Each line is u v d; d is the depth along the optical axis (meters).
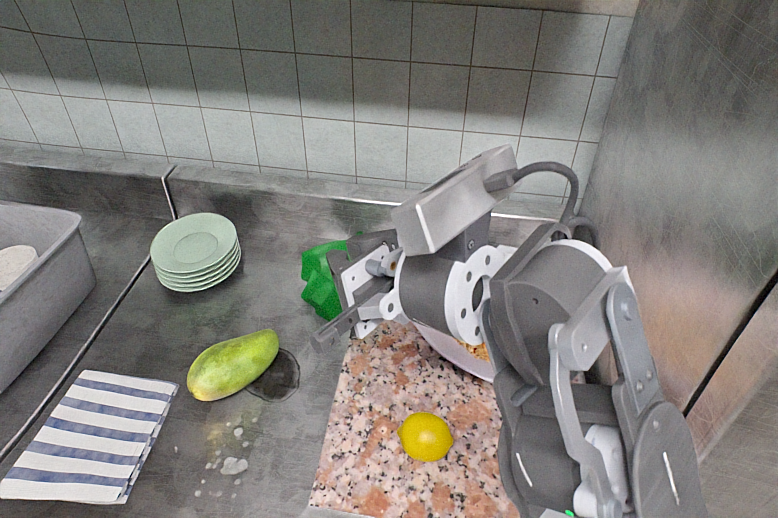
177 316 0.791
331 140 0.875
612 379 0.643
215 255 0.822
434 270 0.291
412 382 0.700
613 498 0.231
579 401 0.261
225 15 0.774
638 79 0.644
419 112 0.817
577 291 0.237
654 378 0.235
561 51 0.726
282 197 0.898
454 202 0.255
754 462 0.419
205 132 0.907
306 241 0.932
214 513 0.569
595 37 0.707
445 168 0.871
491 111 0.797
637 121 0.636
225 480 0.598
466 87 0.781
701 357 0.435
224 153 0.928
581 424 0.258
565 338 0.214
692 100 0.493
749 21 0.418
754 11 0.415
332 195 0.882
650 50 0.611
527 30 0.717
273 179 0.917
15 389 0.687
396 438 0.638
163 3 0.778
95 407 0.658
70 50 0.852
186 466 0.610
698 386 0.441
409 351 0.740
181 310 0.800
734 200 0.407
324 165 0.908
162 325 0.776
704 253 0.446
